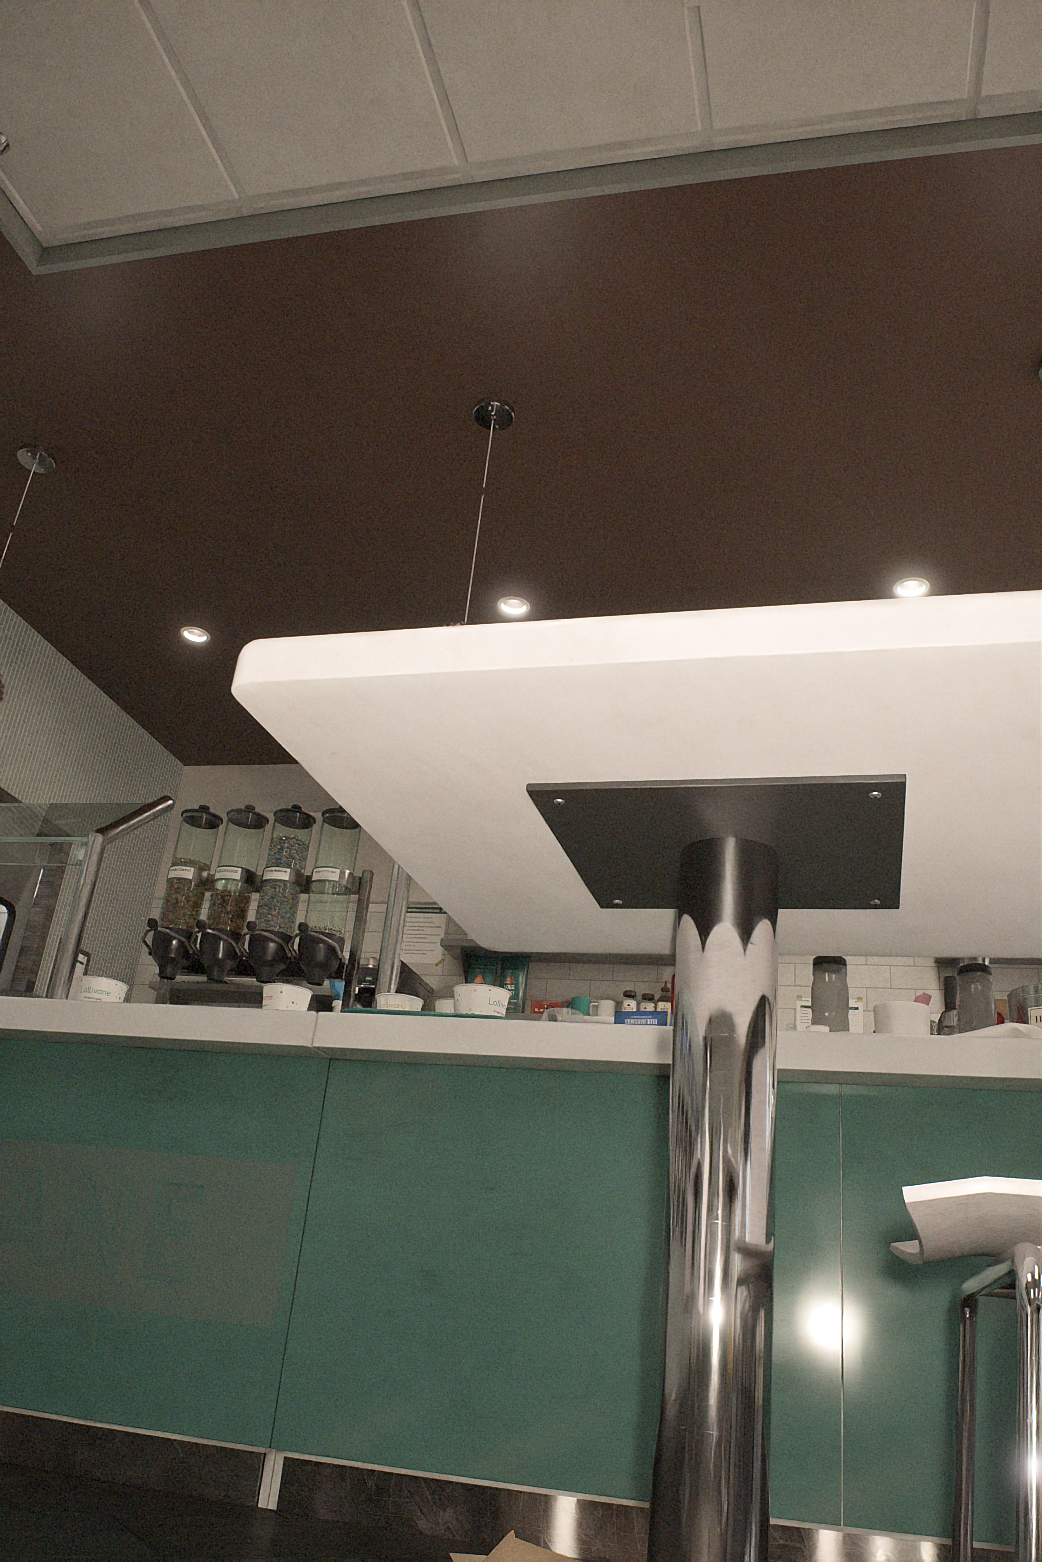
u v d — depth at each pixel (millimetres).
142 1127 2400
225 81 2759
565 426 3665
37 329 3478
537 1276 2104
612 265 3079
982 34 2491
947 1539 1804
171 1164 2352
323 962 2827
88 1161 2395
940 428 3509
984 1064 1983
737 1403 723
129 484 4140
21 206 3145
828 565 4193
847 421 3523
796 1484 1874
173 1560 1609
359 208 3029
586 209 2927
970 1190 603
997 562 4078
